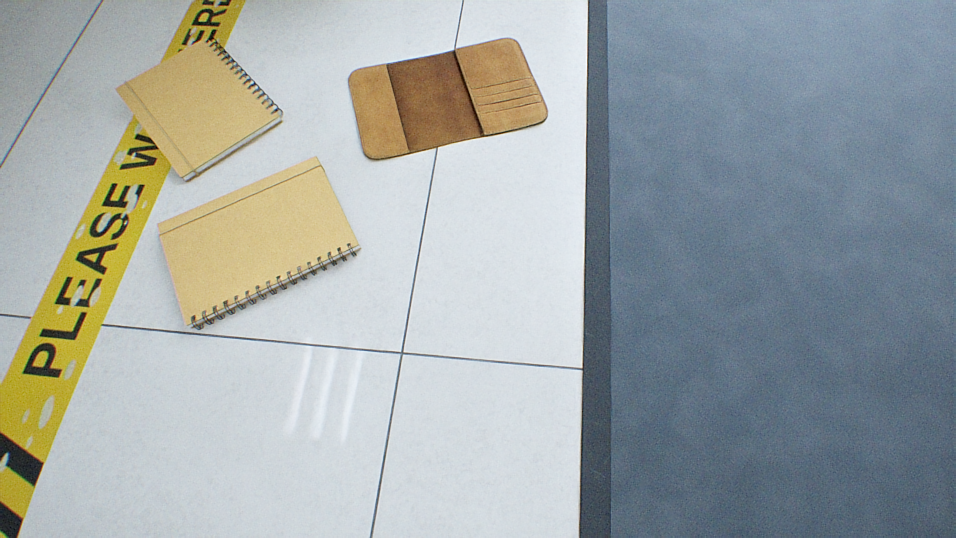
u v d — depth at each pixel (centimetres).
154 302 56.7
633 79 70.0
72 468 49.1
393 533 46.7
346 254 58.8
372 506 47.7
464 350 54.2
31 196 62.9
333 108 68.7
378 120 67.2
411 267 58.4
